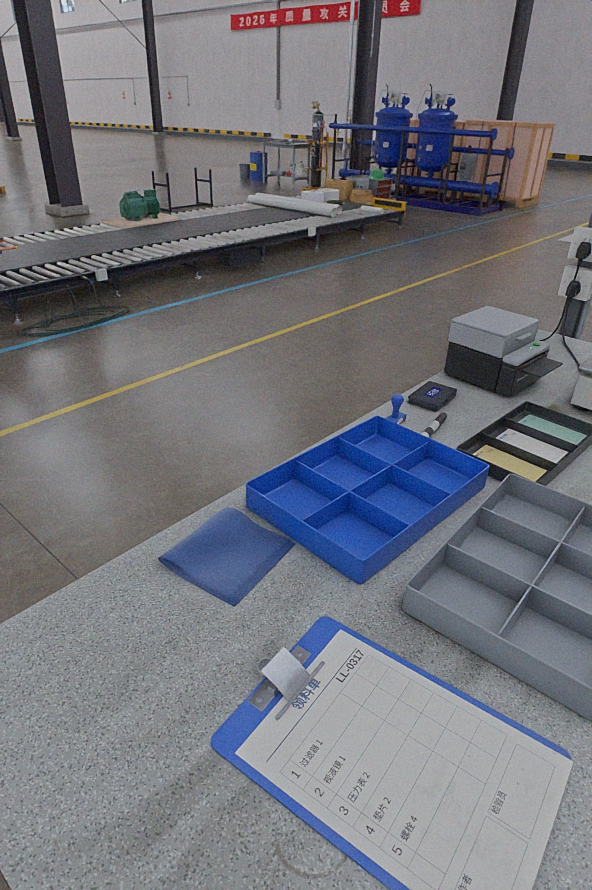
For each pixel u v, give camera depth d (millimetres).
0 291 4176
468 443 1129
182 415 3119
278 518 907
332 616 768
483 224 8316
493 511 966
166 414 3125
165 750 605
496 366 1336
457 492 941
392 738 617
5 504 2412
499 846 526
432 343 4123
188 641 728
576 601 793
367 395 3372
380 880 502
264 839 532
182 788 571
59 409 3154
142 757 598
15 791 564
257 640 732
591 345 1662
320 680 678
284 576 831
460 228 7999
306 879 505
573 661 706
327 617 763
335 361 3803
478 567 811
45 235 5842
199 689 669
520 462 1099
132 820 544
